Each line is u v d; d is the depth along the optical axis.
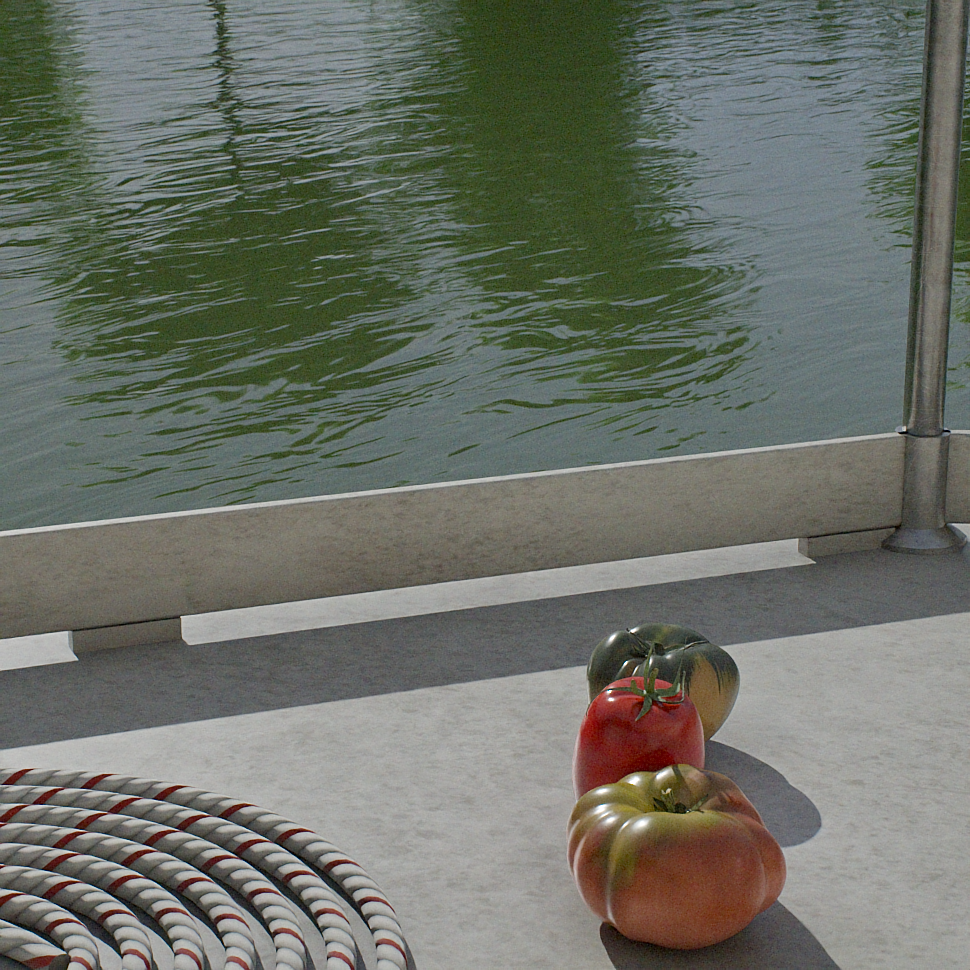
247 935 0.966
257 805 1.112
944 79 1.402
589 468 1.395
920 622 1.350
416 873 1.044
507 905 1.015
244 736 1.191
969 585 1.411
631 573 1.431
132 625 1.311
